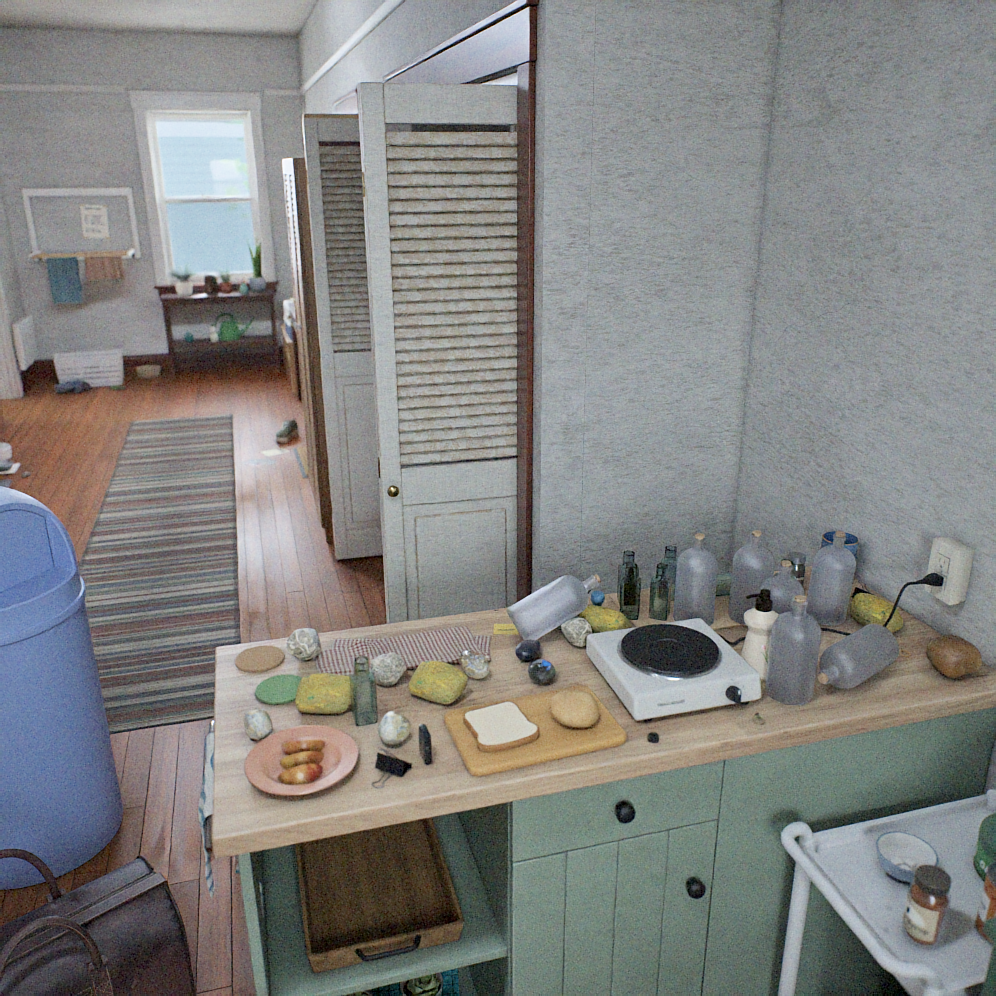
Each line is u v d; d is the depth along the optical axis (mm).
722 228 2338
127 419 6955
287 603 4018
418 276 2373
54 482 5571
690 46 2159
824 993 1880
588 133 2161
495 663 1766
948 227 1747
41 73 7534
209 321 8557
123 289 8258
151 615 3905
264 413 7109
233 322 8413
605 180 2211
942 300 1781
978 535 1752
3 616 2197
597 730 1532
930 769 1738
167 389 7891
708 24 2154
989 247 1657
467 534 2640
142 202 8064
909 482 1923
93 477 5658
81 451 6177
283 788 1389
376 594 4099
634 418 2451
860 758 1674
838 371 2116
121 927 1948
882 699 1643
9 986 1807
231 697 1657
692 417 2501
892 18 1834
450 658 1781
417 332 2410
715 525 2643
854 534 2120
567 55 2088
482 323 2456
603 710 1588
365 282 4019
